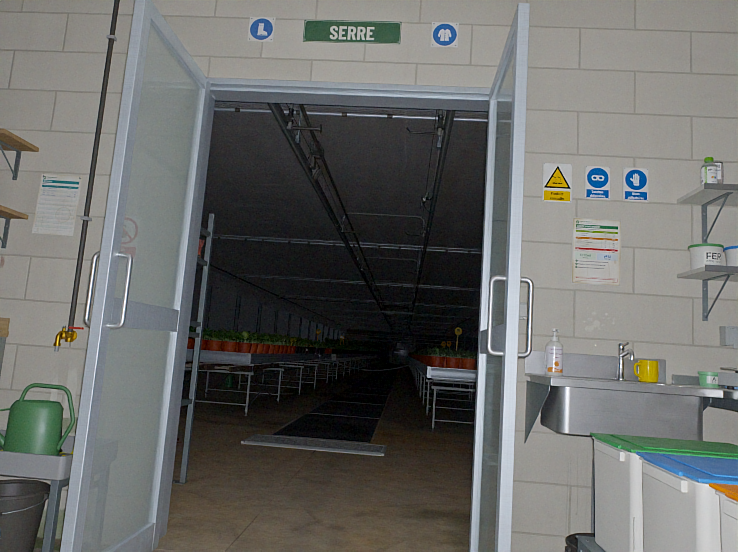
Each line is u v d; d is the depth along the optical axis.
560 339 2.525
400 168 5.833
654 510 1.296
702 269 2.311
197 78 2.627
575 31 2.721
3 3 2.941
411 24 2.780
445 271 12.729
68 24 2.900
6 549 2.217
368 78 2.755
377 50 2.772
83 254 2.702
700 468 1.187
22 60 2.888
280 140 5.298
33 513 2.291
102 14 2.895
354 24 2.795
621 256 2.559
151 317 2.306
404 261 11.740
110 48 2.833
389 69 2.754
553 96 2.683
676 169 2.598
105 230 1.975
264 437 5.590
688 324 2.499
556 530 2.416
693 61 2.663
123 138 2.019
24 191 2.787
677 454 1.423
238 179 6.675
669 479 1.202
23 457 2.142
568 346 2.519
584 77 2.686
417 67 2.747
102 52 2.865
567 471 2.446
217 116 4.783
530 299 1.891
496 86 2.494
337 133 5.013
